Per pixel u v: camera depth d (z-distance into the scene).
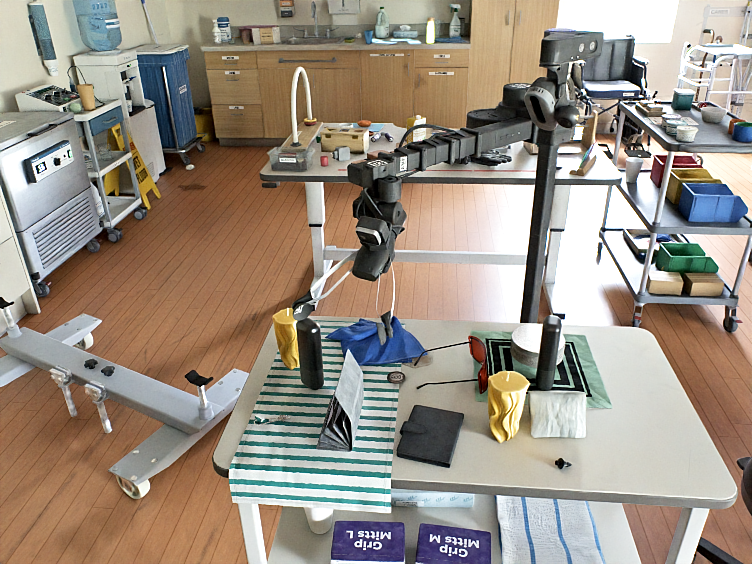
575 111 1.294
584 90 5.069
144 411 2.148
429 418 1.216
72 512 1.975
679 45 5.436
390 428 1.212
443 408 1.263
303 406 1.277
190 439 2.064
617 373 1.353
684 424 1.204
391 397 1.296
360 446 1.170
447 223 4.004
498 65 5.219
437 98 5.284
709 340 2.752
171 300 3.185
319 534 1.520
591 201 4.292
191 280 3.378
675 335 2.793
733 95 5.519
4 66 3.622
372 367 1.392
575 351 1.429
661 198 2.574
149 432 2.301
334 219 4.108
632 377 1.339
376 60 5.188
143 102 4.559
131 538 1.881
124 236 3.936
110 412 2.408
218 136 5.648
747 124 2.520
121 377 2.276
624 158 5.147
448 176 2.533
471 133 1.369
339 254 3.197
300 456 1.150
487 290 3.203
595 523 1.531
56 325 2.992
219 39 5.388
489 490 1.082
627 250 3.234
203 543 1.859
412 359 1.417
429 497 1.569
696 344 2.726
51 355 2.414
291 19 5.669
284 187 4.698
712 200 2.635
